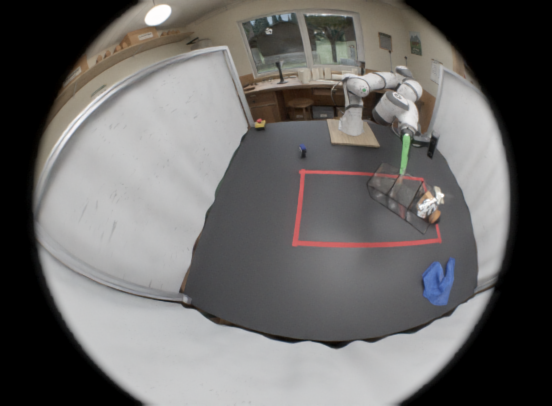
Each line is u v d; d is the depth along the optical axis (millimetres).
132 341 92
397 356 116
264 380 129
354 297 389
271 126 1082
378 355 153
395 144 722
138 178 355
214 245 622
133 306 217
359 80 489
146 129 351
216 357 174
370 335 286
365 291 388
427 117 928
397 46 642
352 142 775
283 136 964
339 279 441
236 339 304
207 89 610
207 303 478
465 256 225
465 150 291
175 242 534
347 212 572
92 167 187
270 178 768
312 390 90
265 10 750
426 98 798
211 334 300
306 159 791
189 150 590
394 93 317
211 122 712
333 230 546
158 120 399
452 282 208
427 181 525
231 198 752
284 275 496
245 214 679
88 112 103
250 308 447
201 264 581
